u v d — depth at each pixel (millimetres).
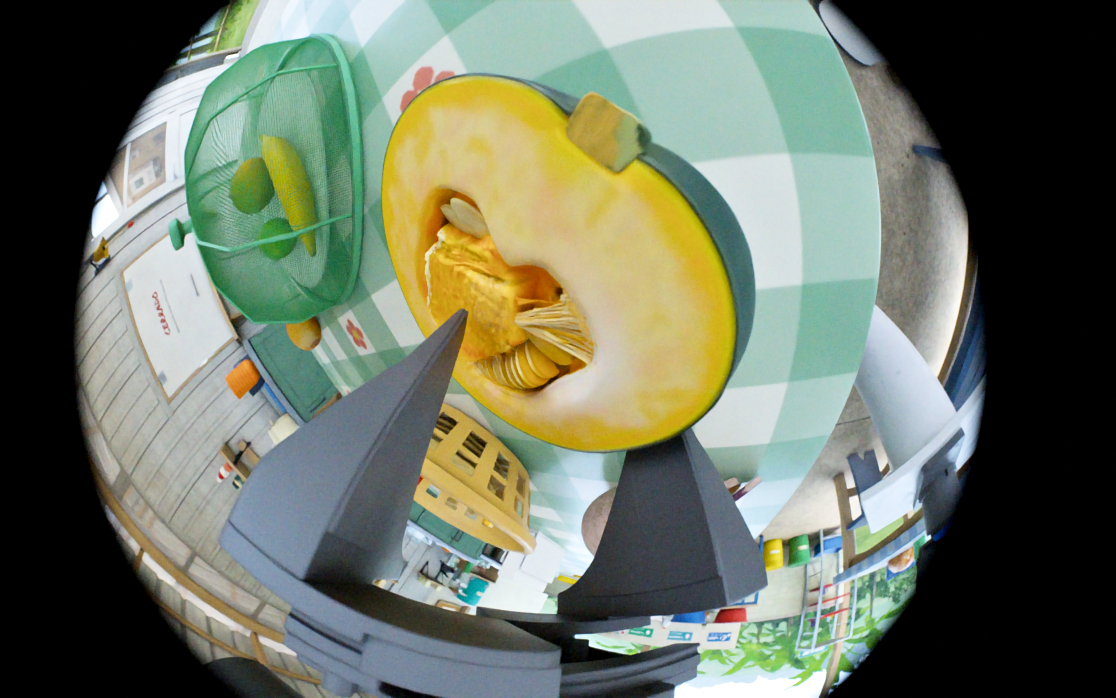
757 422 123
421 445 69
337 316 278
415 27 60
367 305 227
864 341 60
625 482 82
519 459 272
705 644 940
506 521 181
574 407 74
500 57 70
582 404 71
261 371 885
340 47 66
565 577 939
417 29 62
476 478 197
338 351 348
